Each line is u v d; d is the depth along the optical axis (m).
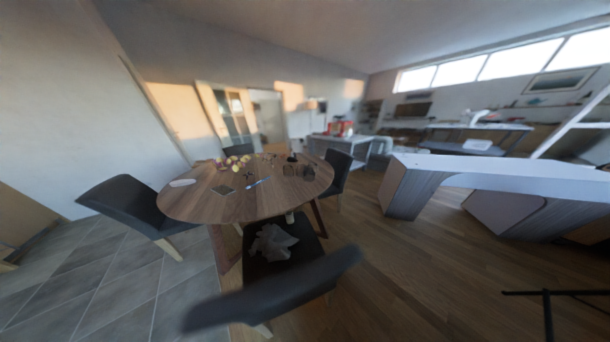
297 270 0.270
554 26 2.404
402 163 1.012
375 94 4.997
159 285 0.820
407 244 1.024
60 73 1.046
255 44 2.493
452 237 1.069
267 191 0.706
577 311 0.659
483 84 3.199
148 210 0.783
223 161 1.214
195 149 2.610
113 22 1.586
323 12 1.899
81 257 1.009
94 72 1.129
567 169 0.815
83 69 1.095
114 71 1.184
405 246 1.010
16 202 1.097
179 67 2.045
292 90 3.324
